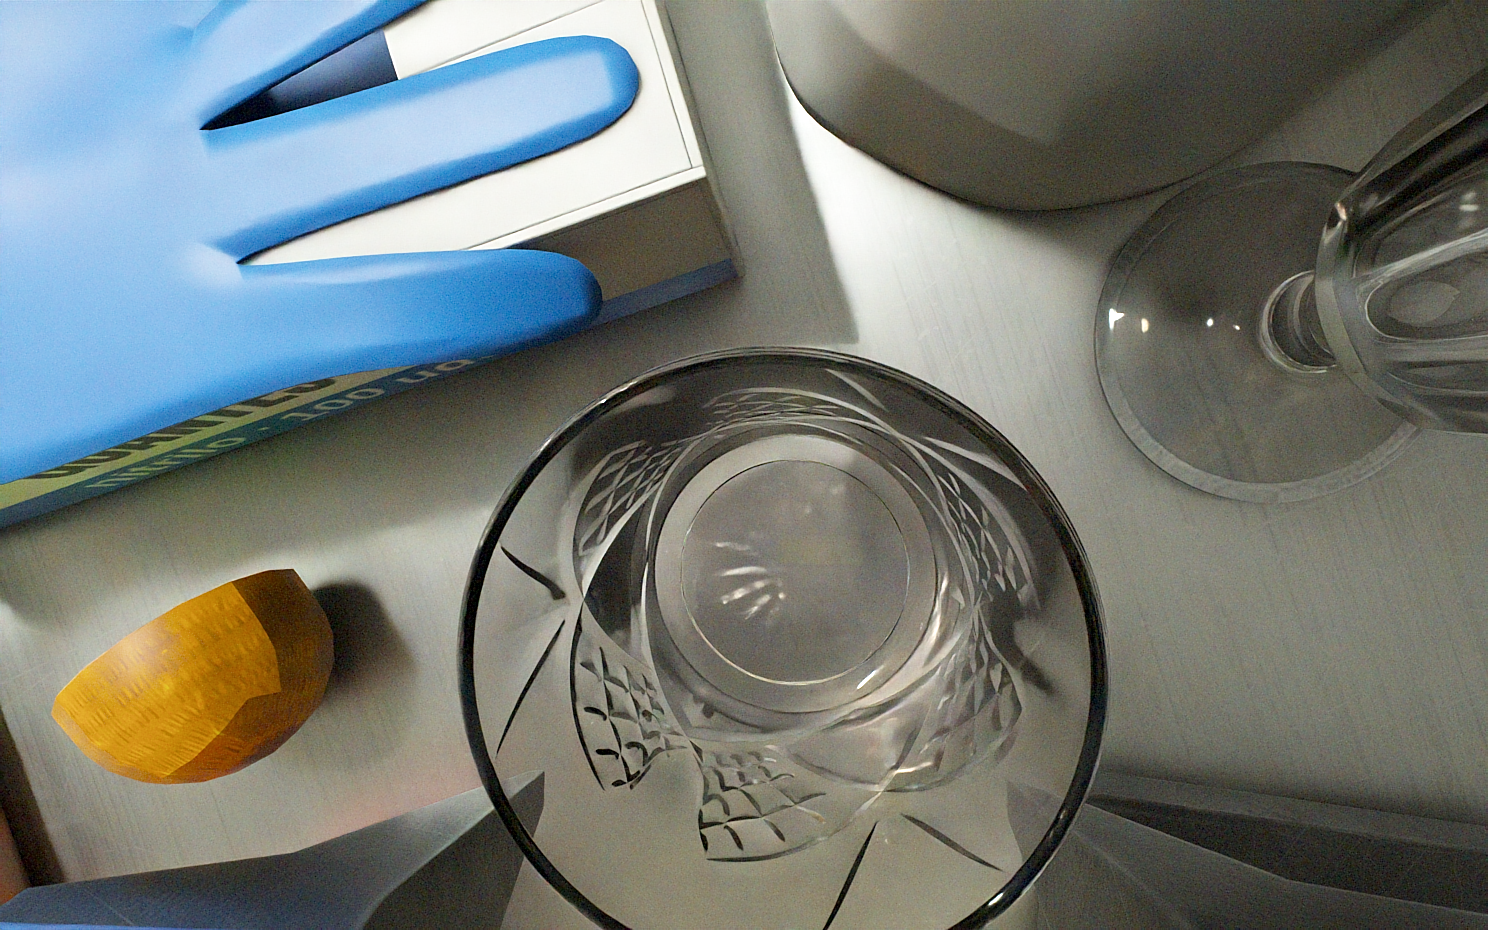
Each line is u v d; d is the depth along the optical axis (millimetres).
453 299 134
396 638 214
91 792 228
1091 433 190
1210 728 191
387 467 212
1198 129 146
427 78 132
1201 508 188
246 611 176
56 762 229
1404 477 183
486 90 131
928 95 148
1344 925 74
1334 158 181
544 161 131
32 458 144
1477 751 184
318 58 134
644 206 133
